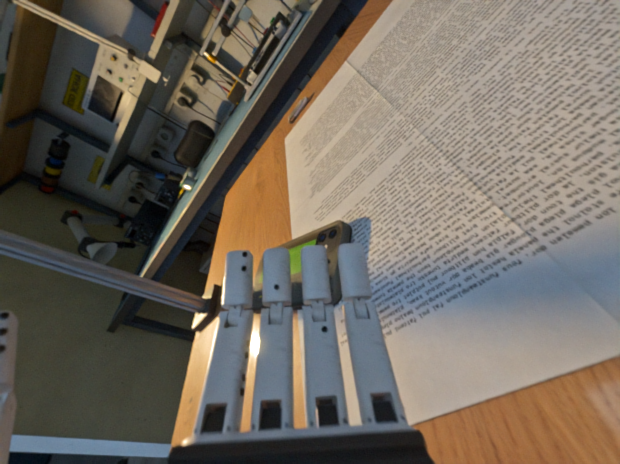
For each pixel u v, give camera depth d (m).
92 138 1.406
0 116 1.117
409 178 0.221
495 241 0.147
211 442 0.080
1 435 0.082
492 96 0.192
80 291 1.361
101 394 1.156
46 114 1.314
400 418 0.092
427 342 0.151
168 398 1.304
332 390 0.100
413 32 0.328
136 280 0.406
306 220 0.329
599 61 0.146
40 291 1.255
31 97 1.219
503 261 0.139
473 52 0.228
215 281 0.505
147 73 0.996
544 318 0.117
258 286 0.324
